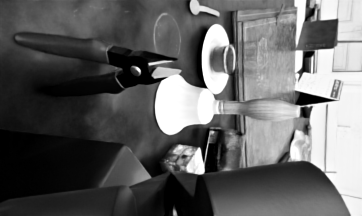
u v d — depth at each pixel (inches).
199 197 2.20
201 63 18.50
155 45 14.13
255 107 13.10
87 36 10.60
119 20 11.93
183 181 3.47
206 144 19.92
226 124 22.93
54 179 5.74
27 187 5.83
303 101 48.34
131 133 12.98
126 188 2.12
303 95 50.72
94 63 10.93
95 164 5.65
